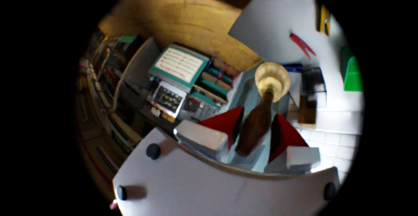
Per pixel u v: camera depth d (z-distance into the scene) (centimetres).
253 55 98.1
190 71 128.4
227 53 119.6
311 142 15.3
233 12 40.3
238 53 109.1
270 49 13.7
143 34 75.3
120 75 155.6
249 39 14.2
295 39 5.8
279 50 12.1
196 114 293.2
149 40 92.5
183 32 89.5
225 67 151.9
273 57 15.4
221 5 32.7
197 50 135.6
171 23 64.1
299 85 16.5
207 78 153.6
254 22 8.6
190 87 129.4
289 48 9.4
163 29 76.6
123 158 57.1
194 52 130.0
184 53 123.8
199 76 147.2
